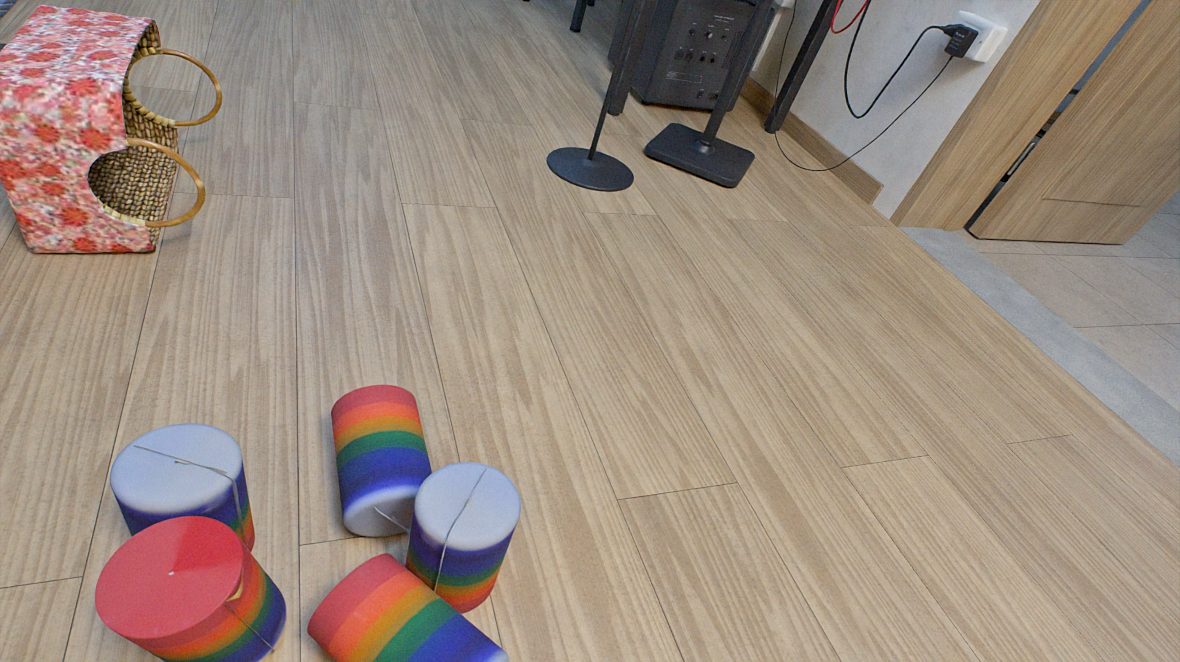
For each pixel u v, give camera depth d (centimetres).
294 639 63.7
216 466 58.5
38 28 92.5
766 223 161.9
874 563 88.3
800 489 95.5
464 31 219.1
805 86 211.9
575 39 243.7
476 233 126.6
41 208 89.1
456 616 60.9
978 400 124.7
